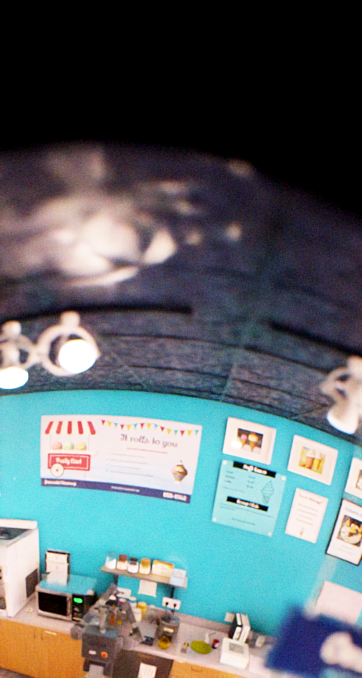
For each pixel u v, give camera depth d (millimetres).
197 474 2368
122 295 489
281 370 831
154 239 217
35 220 158
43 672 3569
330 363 560
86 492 2785
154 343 884
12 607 3084
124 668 3155
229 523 2515
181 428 2153
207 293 404
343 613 2088
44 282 414
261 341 619
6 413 2446
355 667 596
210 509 2522
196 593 3071
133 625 2807
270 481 2151
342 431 1436
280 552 2512
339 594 2035
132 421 2233
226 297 398
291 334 461
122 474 2570
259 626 3035
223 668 2739
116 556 3111
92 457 2540
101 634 2476
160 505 2653
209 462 2266
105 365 1326
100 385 1935
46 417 2396
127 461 2476
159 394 2016
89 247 260
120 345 962
